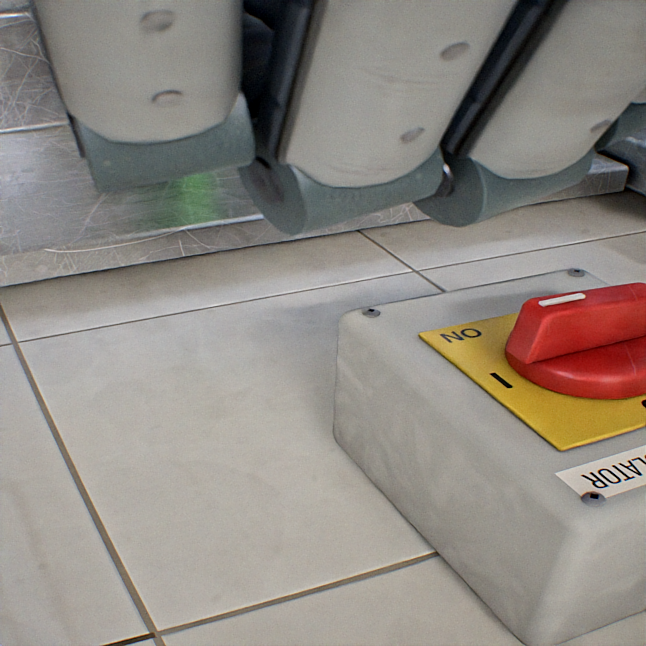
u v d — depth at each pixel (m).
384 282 0.466
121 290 0.453
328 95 0.071
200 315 0.431
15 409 0.359
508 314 0.299
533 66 0.077
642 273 0.483
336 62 0.067
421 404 0.266
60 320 0.425
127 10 0.057
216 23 0.062
